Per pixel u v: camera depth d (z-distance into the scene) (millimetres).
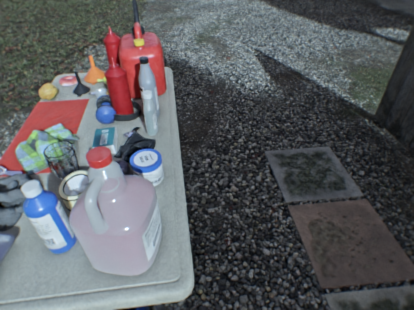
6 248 649
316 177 1891
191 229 1610
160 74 1209
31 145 961
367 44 3879
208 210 1709
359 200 1728
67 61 3666
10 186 788
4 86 3157
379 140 2201
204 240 1550
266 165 2005
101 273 629
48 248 661
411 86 1927
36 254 669
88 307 583
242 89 2920
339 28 4496
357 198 1760
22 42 4336
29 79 3242
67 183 792
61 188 764
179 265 642
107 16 5394
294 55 3616
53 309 576
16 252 674
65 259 657
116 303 587
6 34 4726
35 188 566
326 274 1372
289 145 2189
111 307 594
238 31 4483
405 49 1956
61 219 626
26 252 674
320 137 2258
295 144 2184
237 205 1738
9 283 616
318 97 2752
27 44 4241
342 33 4284
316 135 2274
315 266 1405
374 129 2320
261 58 3581
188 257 656
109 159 504
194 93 2878
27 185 574
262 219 1647
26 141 954
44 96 1235
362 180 1868
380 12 5204
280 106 2641
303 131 2332
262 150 2131
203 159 2065
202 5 5942
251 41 4075
